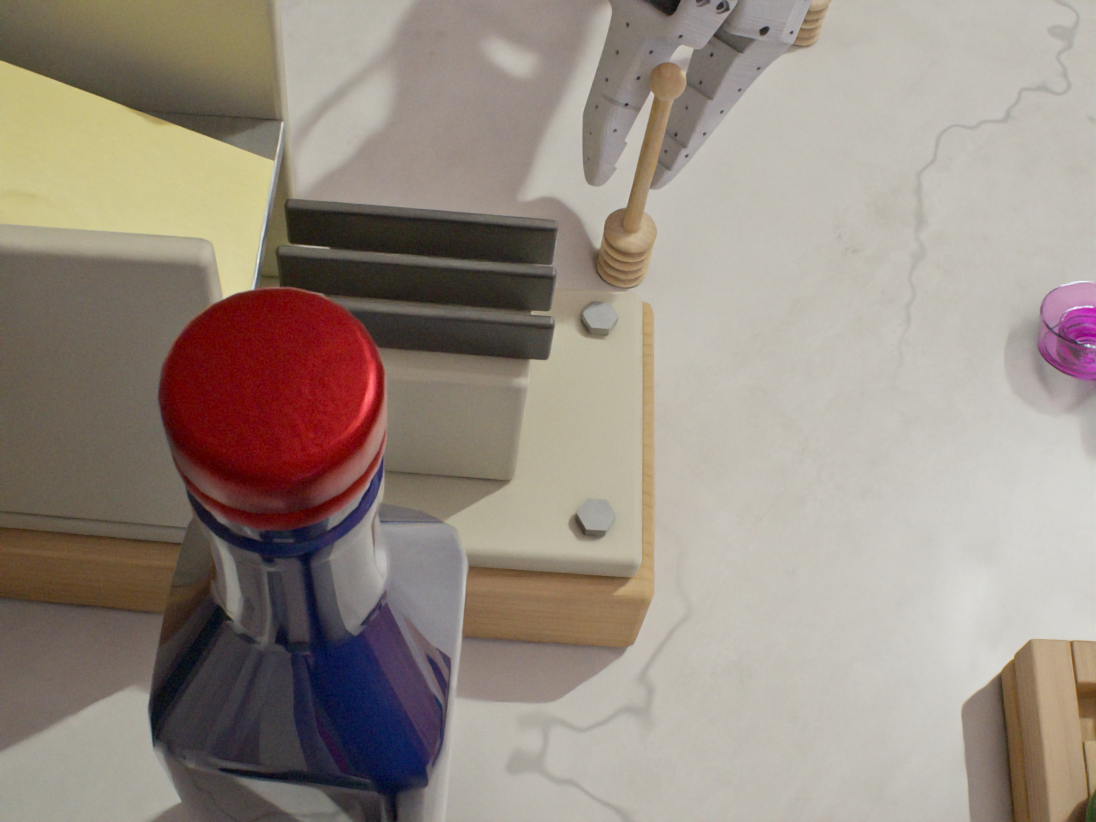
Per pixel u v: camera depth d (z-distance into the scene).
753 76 0.498
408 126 0.578
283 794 0.272
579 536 0.430
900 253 0.570
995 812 0.455
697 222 0.567
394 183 0.563
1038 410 0.538
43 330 0.326
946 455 0.523
